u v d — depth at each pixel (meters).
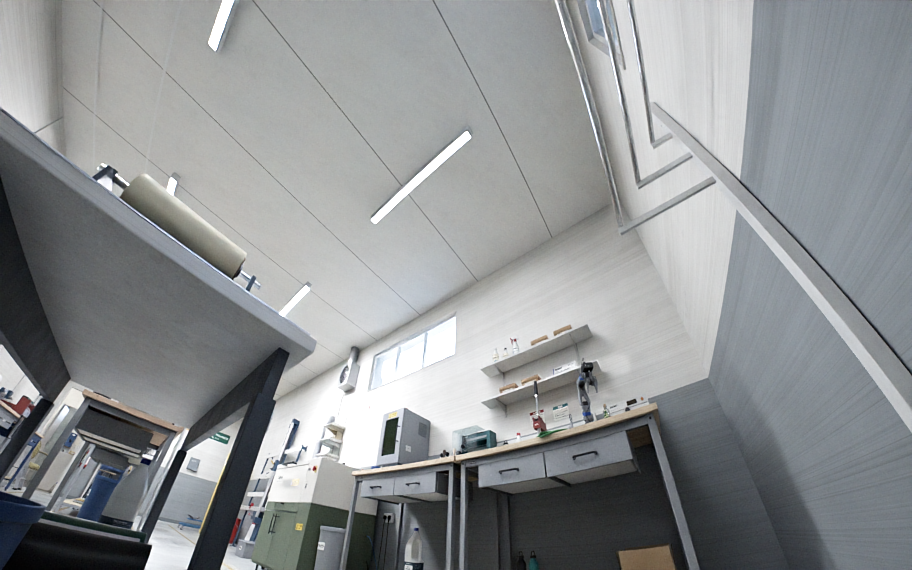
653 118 1.114
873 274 0.390
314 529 2.249
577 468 1.353
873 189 0.350
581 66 0.637
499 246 3.407
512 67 2.119
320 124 2.403
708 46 0.646
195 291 0.615
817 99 0.401
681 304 1.823
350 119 2.388
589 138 2.487
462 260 3.568
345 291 3.993
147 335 0.777
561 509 1.890
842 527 0.621
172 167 2.589
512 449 1.624
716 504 1.354
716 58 0.635
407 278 3.798
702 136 0.853
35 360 0.765
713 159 0.818
